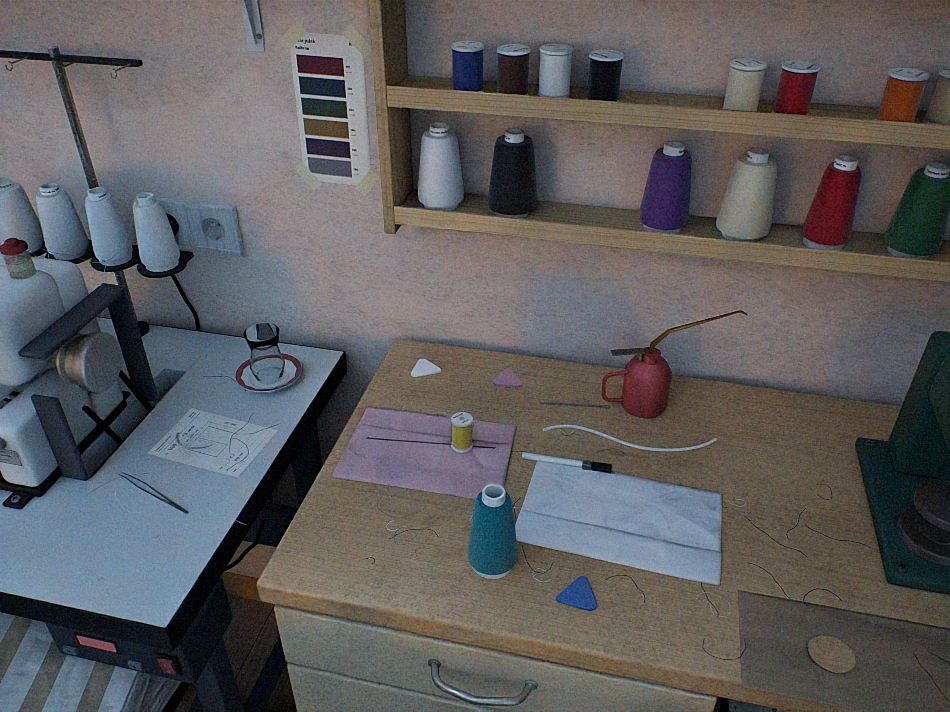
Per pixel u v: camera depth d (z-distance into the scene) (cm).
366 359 135.2
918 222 93.3
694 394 115.4
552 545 91.9
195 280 134.1
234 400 120.8
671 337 118.7
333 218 120.8
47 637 106.7
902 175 98.0
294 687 98.8
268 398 121.2
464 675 88.6
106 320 139.3
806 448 105.8
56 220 118.0
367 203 117.9
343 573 88.9
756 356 117.2
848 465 103.1
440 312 126.0
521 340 125.4
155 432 114.8
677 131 101.4
